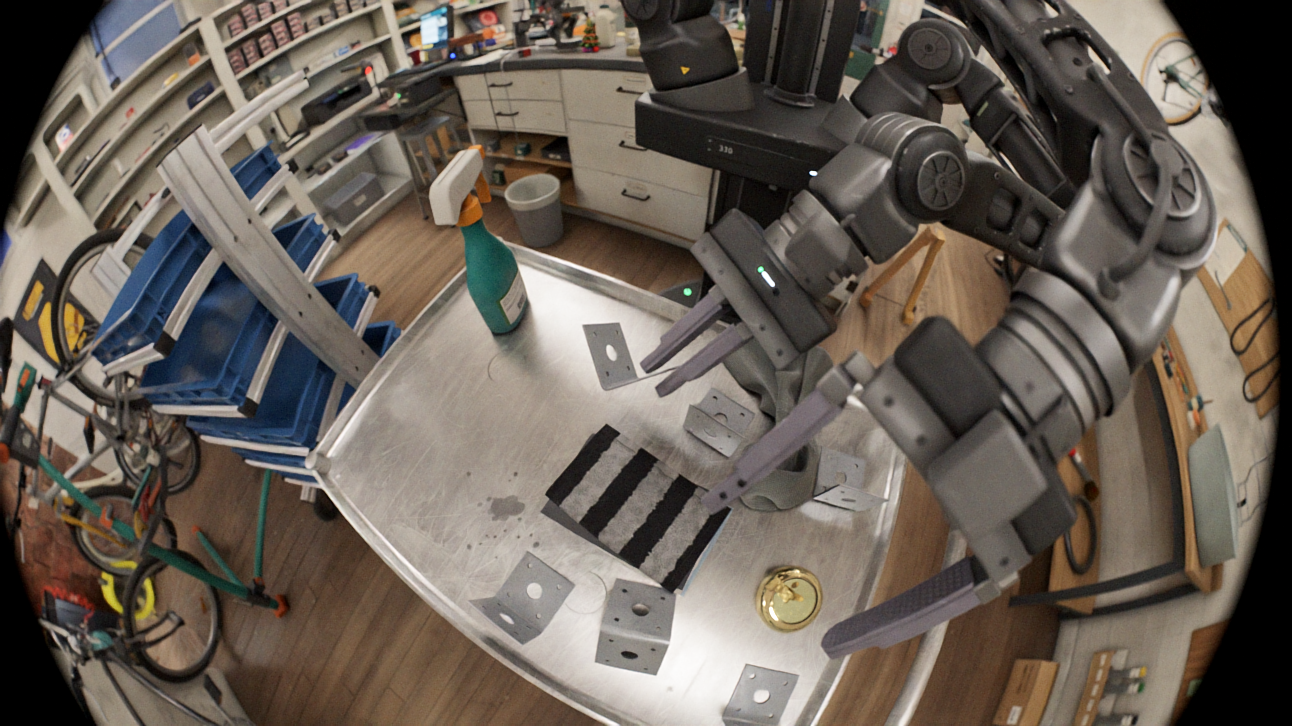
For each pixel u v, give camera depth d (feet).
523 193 5.362
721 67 1.229
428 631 2.835
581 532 1.079
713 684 0.833
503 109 4.553
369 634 2.715
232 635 2.166
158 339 0.597
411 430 1.288
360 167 6.761
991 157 7.046
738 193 2.478
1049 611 2.118
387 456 1.229
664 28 1.125
